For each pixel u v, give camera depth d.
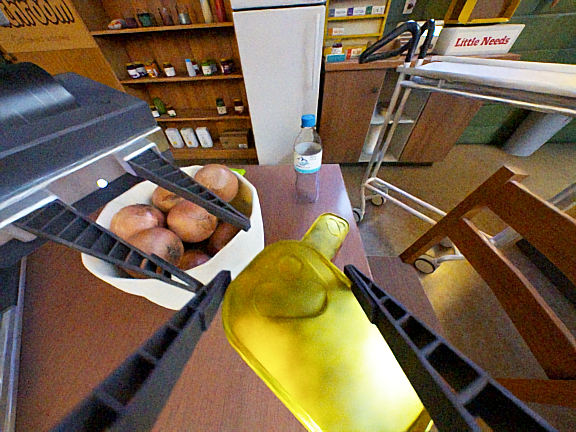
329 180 0.523
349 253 0.360
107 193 0.136
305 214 0.437
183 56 1.620
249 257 0.284
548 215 0.320
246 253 0.257
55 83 0.109
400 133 1.674
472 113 1.381
